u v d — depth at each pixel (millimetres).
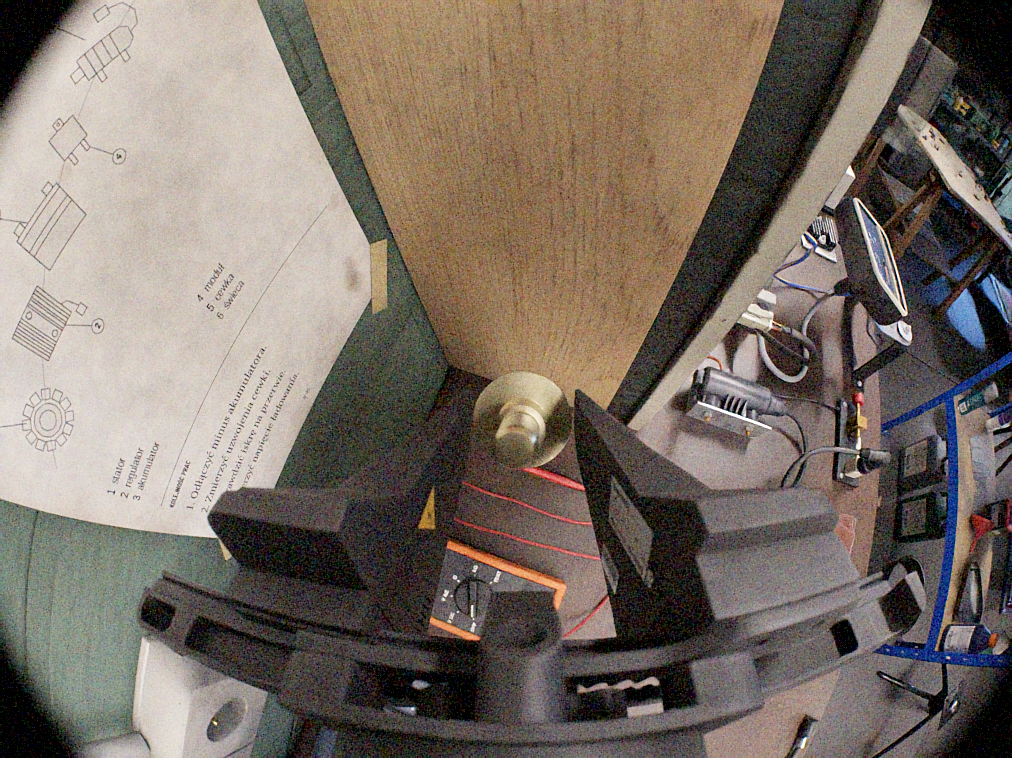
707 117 111
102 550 96
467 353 412
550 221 198
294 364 207
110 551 100
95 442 89
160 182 90
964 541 593
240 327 158
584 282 235
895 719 639
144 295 101
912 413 1027
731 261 181
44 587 59
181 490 140
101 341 86
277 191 150
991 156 1202
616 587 85
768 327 234
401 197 220
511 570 342
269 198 147
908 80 60
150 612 51
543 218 198
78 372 78
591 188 167
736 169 133
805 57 75
